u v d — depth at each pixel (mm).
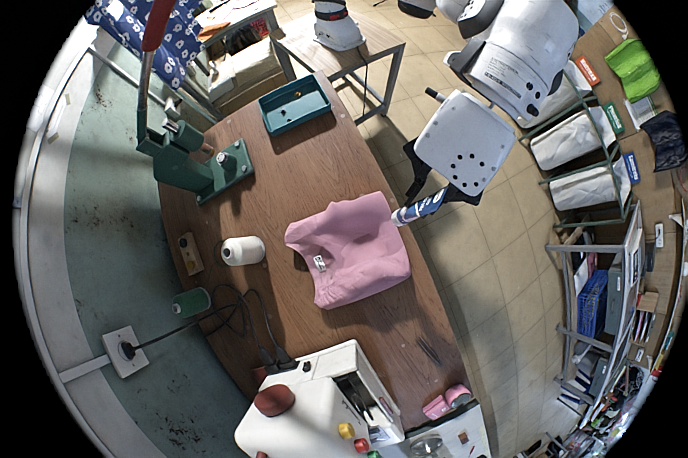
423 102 1254
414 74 1270
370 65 1274
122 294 244
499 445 1041
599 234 951
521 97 127
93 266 180
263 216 446
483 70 138
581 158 944
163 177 294
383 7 1336
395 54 696
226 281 437
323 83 466
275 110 458
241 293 435
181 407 226
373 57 632
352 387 373
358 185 449
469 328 1164
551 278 1177
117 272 251
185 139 256
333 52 614
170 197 450
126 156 347
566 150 847
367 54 613
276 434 169
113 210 280
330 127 457
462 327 1165
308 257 428
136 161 395
